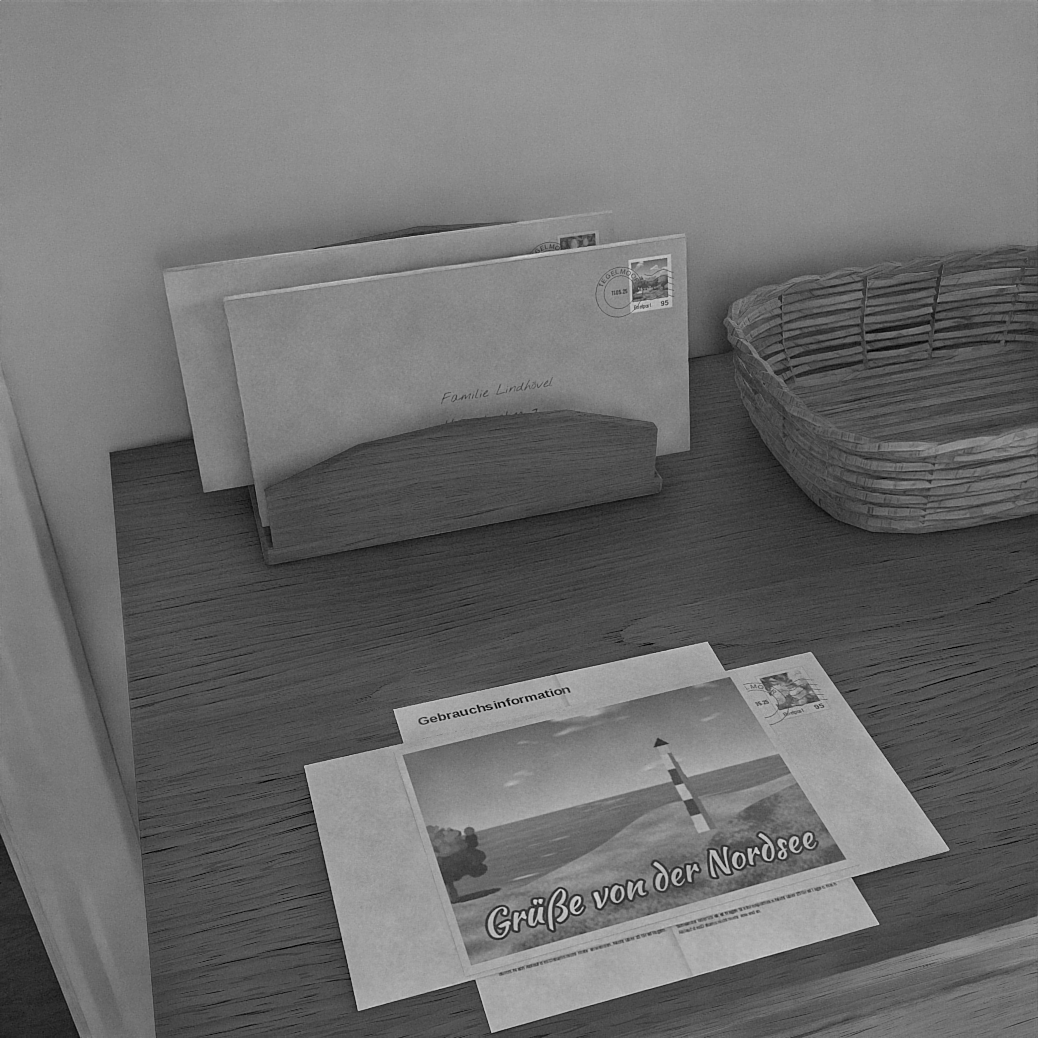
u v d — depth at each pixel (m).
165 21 0.576
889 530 0.617
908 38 0.690
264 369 0.580
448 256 0.620
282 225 0.648
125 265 0.637
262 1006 0.420
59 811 0.819
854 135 0.715
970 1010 0.502
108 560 0.736
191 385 0.609
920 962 0.434
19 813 0.811
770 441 0.652
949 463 0.579
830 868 0.460
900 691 0.534
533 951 0.434
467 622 0.569
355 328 0.585
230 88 0.601
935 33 0.693
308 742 0.512
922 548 0.609
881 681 0.538
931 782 0.494
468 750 0.506
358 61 0.611
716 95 0.676
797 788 0.490
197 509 0.637
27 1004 1.301
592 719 0.519
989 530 0.620
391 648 0.556
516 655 0.552
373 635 0.562
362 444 0.582
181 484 0.654
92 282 0.637
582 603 0.579
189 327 0.598
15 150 0.590
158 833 0.477
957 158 0.744
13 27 0.559
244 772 0.500
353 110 0.625
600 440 0.614
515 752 0.505
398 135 0.639
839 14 0.670
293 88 0.610
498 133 0.653
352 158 0.639
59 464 0.691
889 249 0.769
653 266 0.614
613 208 0.698
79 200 0.611
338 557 0.606
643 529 0.622
